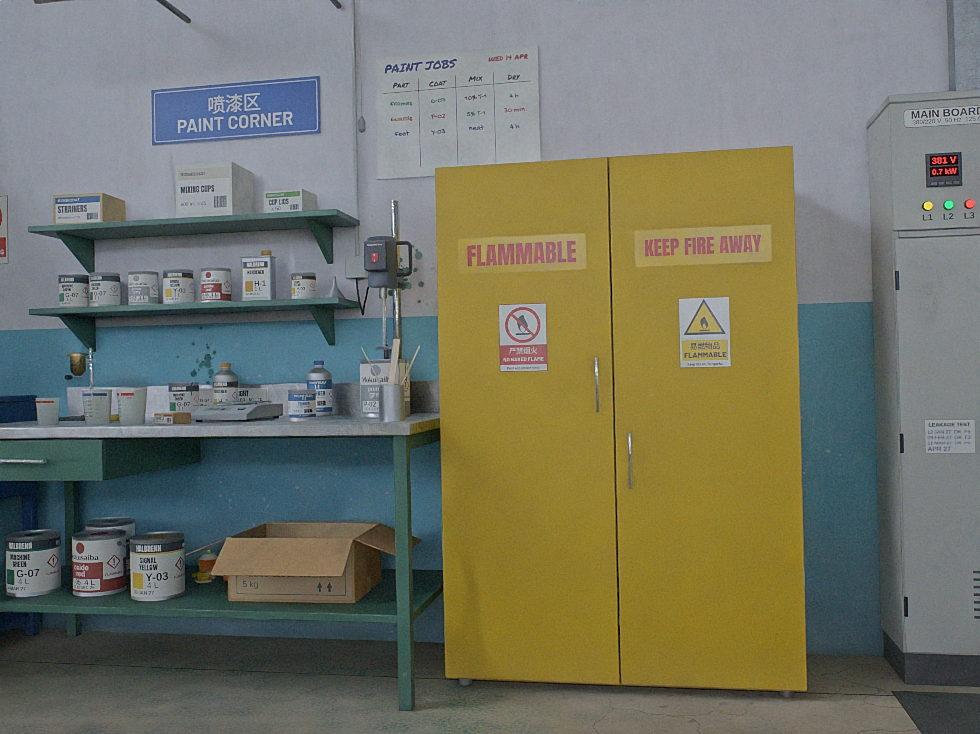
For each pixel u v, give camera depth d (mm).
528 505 2903
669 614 2822
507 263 2923
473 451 2937
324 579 2951
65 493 3658
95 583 3105
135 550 3036
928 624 2855
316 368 3396
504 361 2921
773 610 2767
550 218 2901
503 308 2924
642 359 2845
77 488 3679
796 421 2762
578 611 2871
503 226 2927
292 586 2966
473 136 3462
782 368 2770
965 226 2851
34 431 2960
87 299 3600
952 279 2854
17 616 3637
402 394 2895
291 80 3594
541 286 2903
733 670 2786
